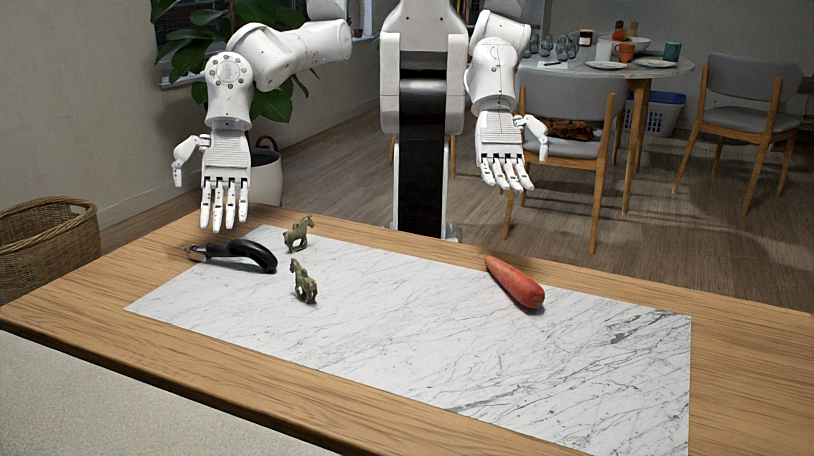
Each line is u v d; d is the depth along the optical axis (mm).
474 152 4172
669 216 3179
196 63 2779
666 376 746
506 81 996
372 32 5088
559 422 669
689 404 701
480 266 1008
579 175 3763
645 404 698
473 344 802
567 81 2534
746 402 705
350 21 4757
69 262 2297
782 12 4321
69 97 2631
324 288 931
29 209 2456
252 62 1023
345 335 816
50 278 2232
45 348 721
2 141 2396
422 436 647
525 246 2817
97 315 852
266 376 735
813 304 2376
